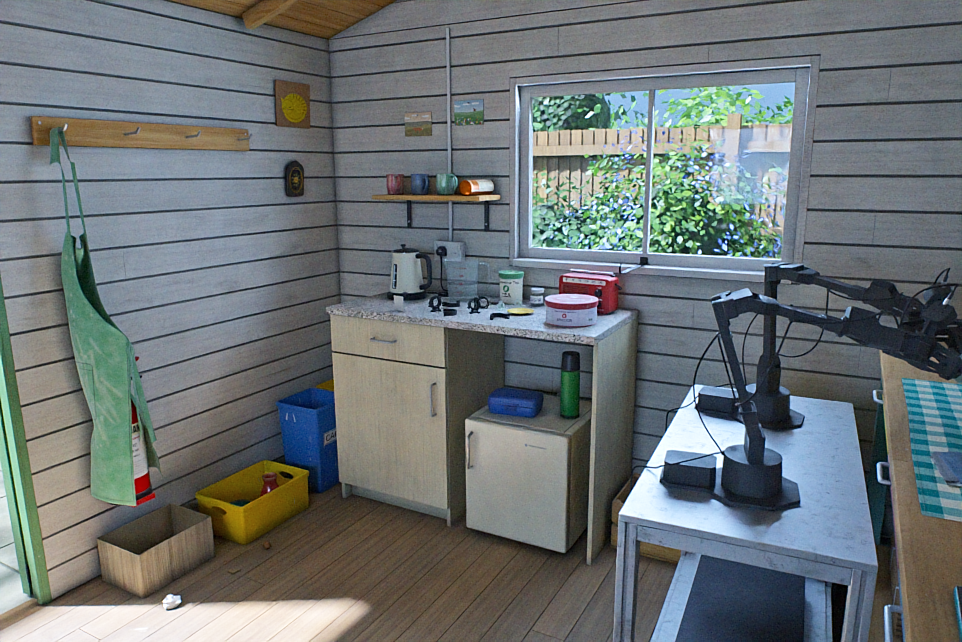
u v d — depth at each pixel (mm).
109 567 2470
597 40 2721
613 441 2704
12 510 2335
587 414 2778
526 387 3174
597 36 2718
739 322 2666
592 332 2438
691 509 1455
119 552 2418
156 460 2536
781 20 2402
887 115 2305
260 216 3064
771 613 1906
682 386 2822
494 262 3131
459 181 3138
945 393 1733
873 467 2386
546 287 3037
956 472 1249
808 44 2377
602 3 2684
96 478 2384
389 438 2934
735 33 2480
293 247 3264
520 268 3074
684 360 2798
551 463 2585
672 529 1395
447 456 2816
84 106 2321
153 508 2718
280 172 3144
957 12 2161
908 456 1354
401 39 3142
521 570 2572
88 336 2280
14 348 2199
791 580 2061
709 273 2656
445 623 2269
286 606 2362
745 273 2594
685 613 1912
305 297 3370
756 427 1471
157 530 2703
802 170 2461
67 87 2265
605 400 2558
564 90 2861
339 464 3105
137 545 2629
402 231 3340
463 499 2971
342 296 3599
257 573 2559
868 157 2355
